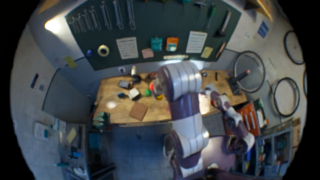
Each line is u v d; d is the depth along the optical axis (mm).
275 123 437
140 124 1493
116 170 1176
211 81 1132
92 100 1673
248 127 878
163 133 1607
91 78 1059
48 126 419
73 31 394
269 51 483
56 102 665
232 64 1126
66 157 493
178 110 180
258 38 521
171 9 474
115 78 1117
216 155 345
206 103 971
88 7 287
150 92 949
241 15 370
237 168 1029
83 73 926
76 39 480
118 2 356
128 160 1317
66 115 852
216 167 287
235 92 1044
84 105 1401
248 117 930
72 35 433
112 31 569
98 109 901
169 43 750
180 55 938
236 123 330
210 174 274
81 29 402
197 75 166
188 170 211
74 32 408
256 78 959
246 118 955
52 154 303
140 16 508
